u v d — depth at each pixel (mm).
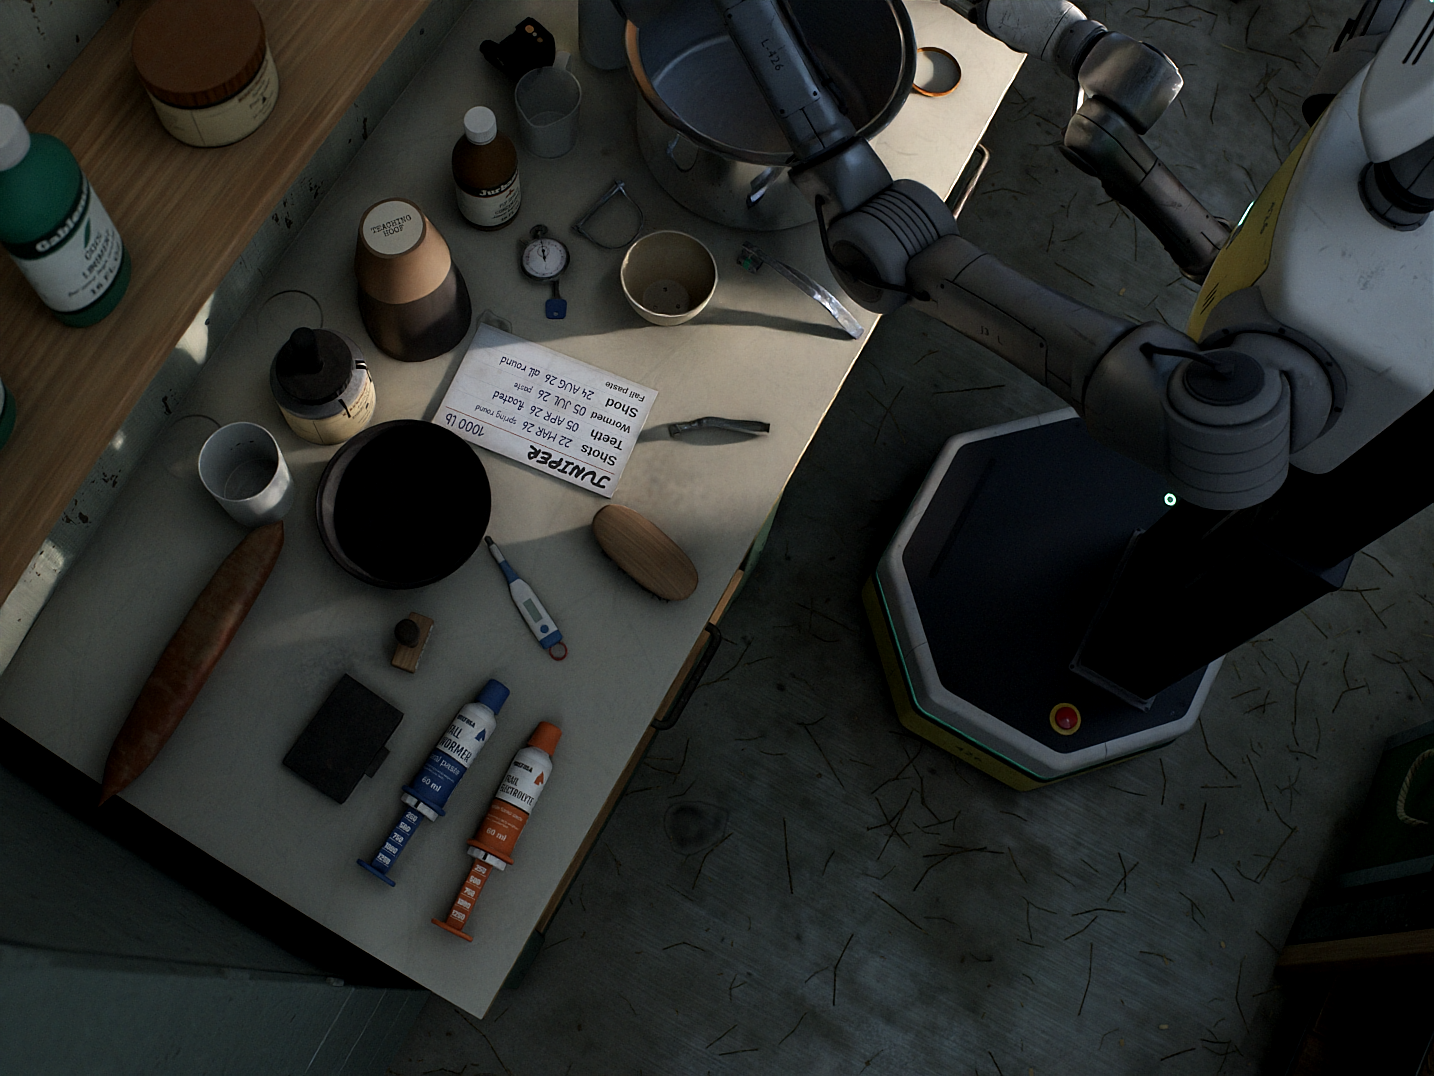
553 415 1575
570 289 1619
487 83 1686
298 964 1351
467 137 1490
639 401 1586
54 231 892
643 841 2347
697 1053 2259
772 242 1654
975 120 1720
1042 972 2332
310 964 1422
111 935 836
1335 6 2928
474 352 1588
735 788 2381
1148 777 2434
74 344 1002
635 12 1336
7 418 965
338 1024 1503
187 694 1434
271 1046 1223
